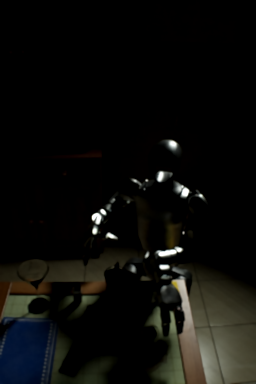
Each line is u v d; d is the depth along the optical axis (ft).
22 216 8.049
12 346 3.842
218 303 7.463
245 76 7.777
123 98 8.022
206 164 8.988
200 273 8.268
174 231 4.500
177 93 7.983
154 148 4.112
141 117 8.279
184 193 4.373
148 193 4.428
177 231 4.503
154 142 8.631
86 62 6.621
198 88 7.925
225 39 7.330
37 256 8.804
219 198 9.558
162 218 4.411
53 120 8.167
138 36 7.285
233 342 6.588
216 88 7.928
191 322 4.166
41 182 7.571
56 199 7.810
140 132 8.482
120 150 8.725
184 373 3.584
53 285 4.705
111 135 8.506
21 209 7.946
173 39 7.329
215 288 7.844
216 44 7.390
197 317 7.157
